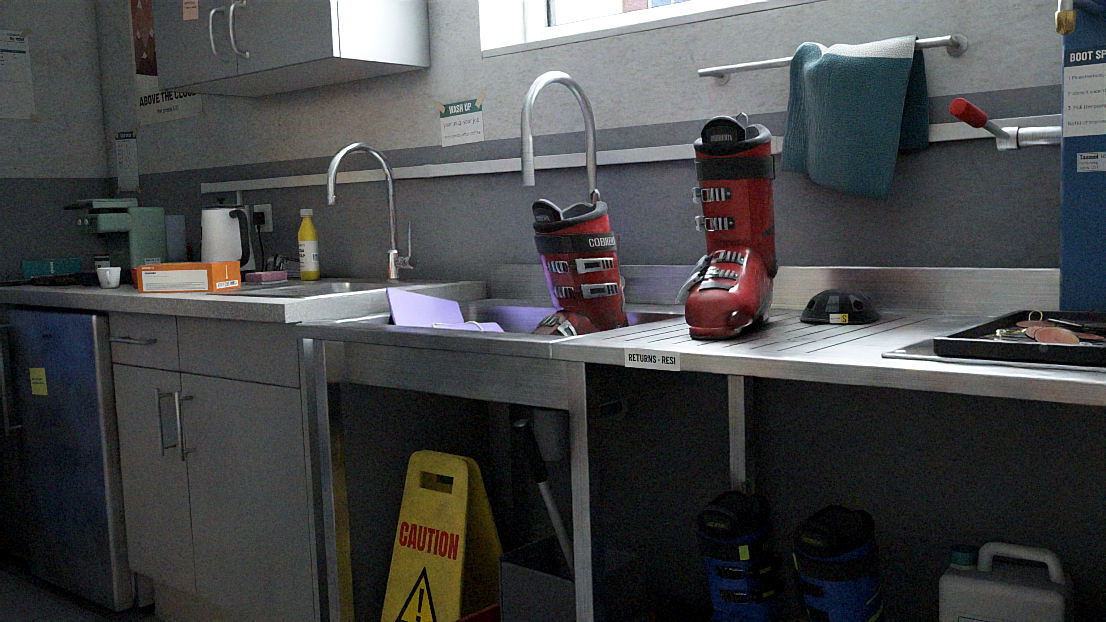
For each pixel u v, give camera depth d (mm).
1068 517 1779
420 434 2442
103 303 2641
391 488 2379
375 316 2223
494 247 2589
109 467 2736
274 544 2322
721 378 2200
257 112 3176
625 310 2041
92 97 3758
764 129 1765
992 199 1807
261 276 2768
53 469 2930
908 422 1945
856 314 1761
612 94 2309
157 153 3575
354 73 2731
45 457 2956
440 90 2657
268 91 3047
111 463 2740
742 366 1454
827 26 1971
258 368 2293
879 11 1903
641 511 2373
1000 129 1607
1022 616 1613
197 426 2483
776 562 1798
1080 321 1568
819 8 1977
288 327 2206
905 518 1968
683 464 2285
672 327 1816
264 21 2592
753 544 1763
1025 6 1743
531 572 1942
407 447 2412
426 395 2452
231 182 3276
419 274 2777
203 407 2457
